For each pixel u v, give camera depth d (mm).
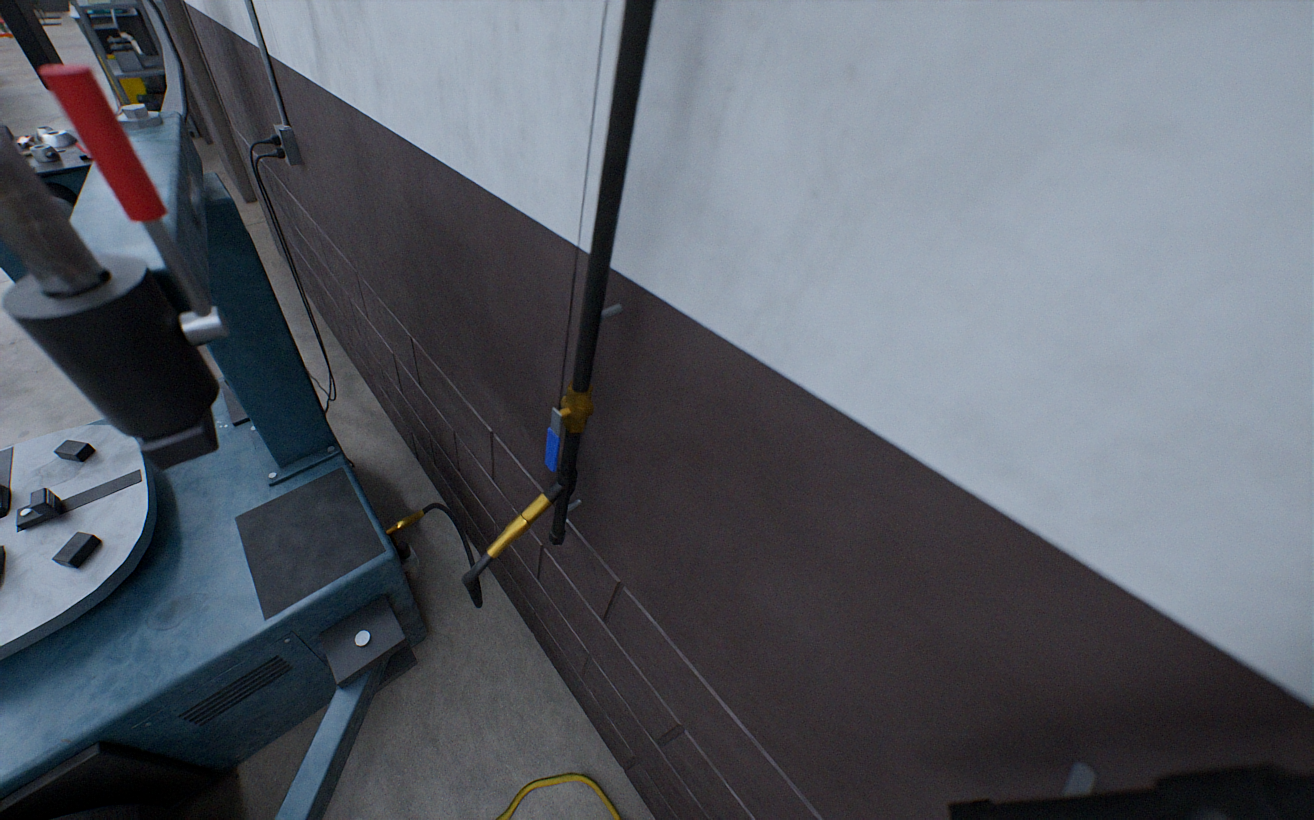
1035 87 211
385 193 972
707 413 460
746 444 435
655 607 715
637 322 491
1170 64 181
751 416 417
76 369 348
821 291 324
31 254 311
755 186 332
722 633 592
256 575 988
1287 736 226
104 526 956
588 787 1205
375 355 1770
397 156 842
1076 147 208
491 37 502
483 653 1426
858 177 279
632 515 661
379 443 2004
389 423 2087
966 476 295
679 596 643
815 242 314
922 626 361
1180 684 251
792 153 304
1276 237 177
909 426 311
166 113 748
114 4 4033
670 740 875
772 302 357
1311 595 204
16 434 2008
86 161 1846
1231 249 186
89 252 342
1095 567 261
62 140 1963
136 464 1068
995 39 215
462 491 1473
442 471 1604
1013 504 281
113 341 343
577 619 1038
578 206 495
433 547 1669
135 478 1039
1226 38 170
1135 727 275
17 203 292
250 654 929
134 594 956
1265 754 235
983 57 220
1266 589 213
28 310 319
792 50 281
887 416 320
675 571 626
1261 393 194
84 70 274
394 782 1206
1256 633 221
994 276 247
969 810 338
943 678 364
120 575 905
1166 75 183
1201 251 192
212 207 761
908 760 426
